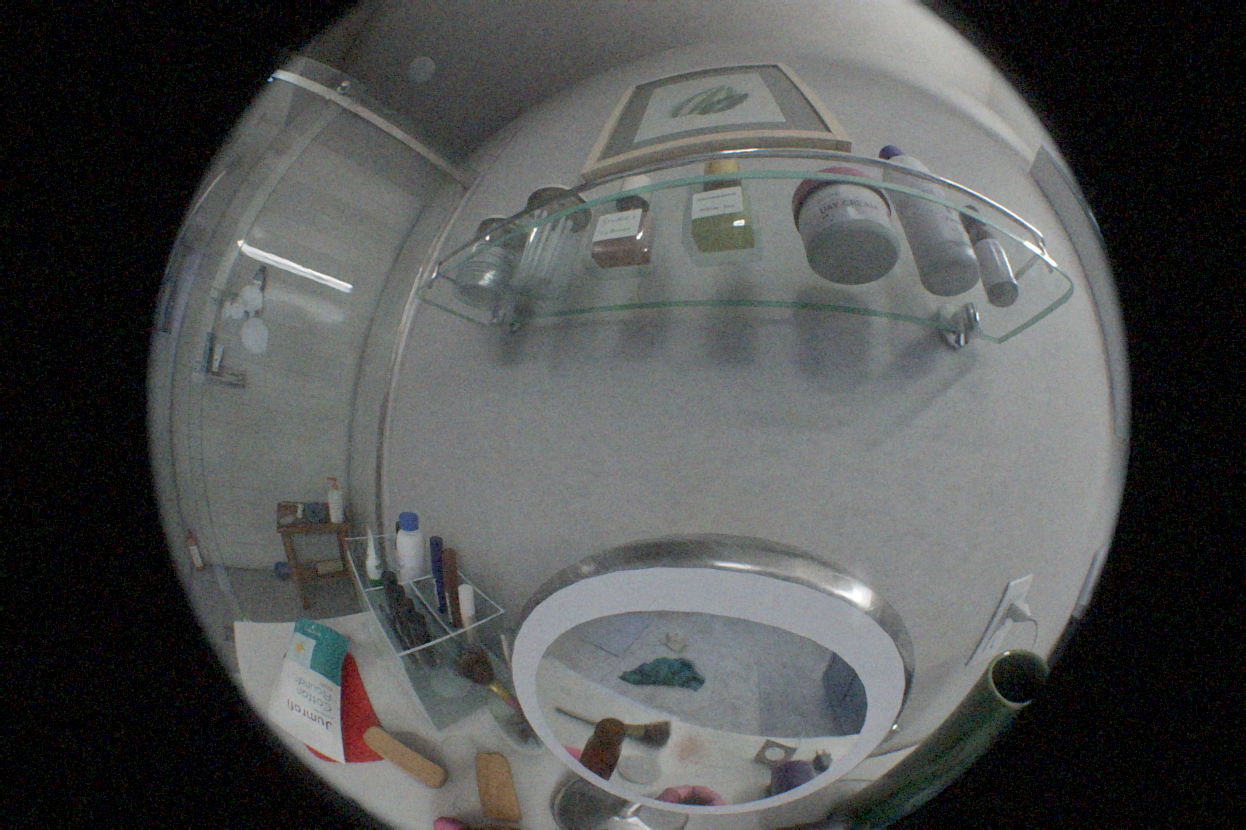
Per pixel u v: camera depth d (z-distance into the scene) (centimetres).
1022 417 6.8
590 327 27.2
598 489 23.9
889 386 15.0
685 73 29.2
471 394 35.0
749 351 20.2
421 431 42.1
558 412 27.2
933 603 9.0
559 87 64.4
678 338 22.9
